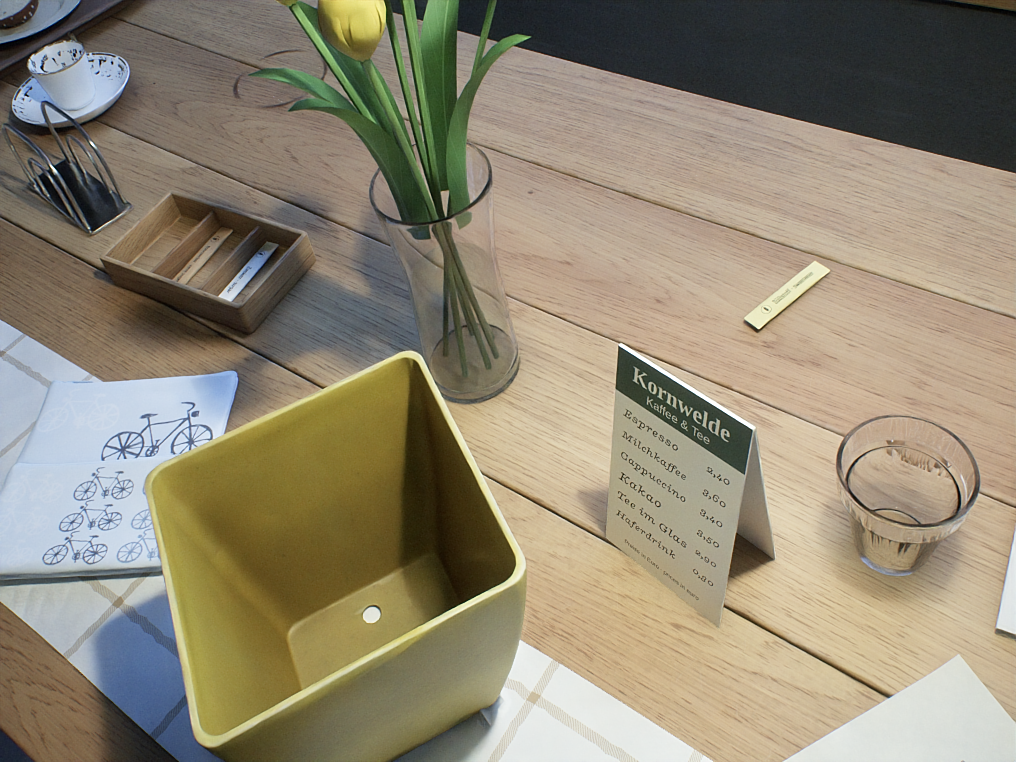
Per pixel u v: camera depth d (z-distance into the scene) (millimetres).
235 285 978
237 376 911
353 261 992
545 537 748
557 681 672
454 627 533
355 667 515
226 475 649
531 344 880
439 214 751
